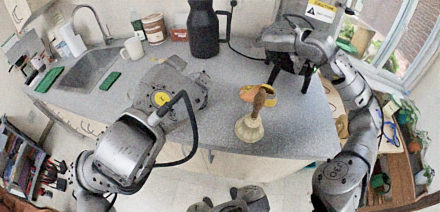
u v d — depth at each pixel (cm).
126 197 98.9
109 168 9.5
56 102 47.1
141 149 11.1
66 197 84.3
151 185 108.0
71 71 66.0
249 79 51.4
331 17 23.4
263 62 57.8
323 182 13.2
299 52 23.7
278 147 36.2
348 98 20.4
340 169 13.0
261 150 35.9
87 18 65.1
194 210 44.2
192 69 54.9
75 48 69.9
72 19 42.3
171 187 108.2
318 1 21.5
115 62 62.0
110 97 47.4
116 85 51.3
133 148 10.7
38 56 53.0
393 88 62.0
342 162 13.8
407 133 52.8
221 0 57.4
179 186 109.1
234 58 59.1
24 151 78.3
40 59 55.9
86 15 62.9
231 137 38.3
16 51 37.5
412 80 48.0
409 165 36.3
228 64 56.6
